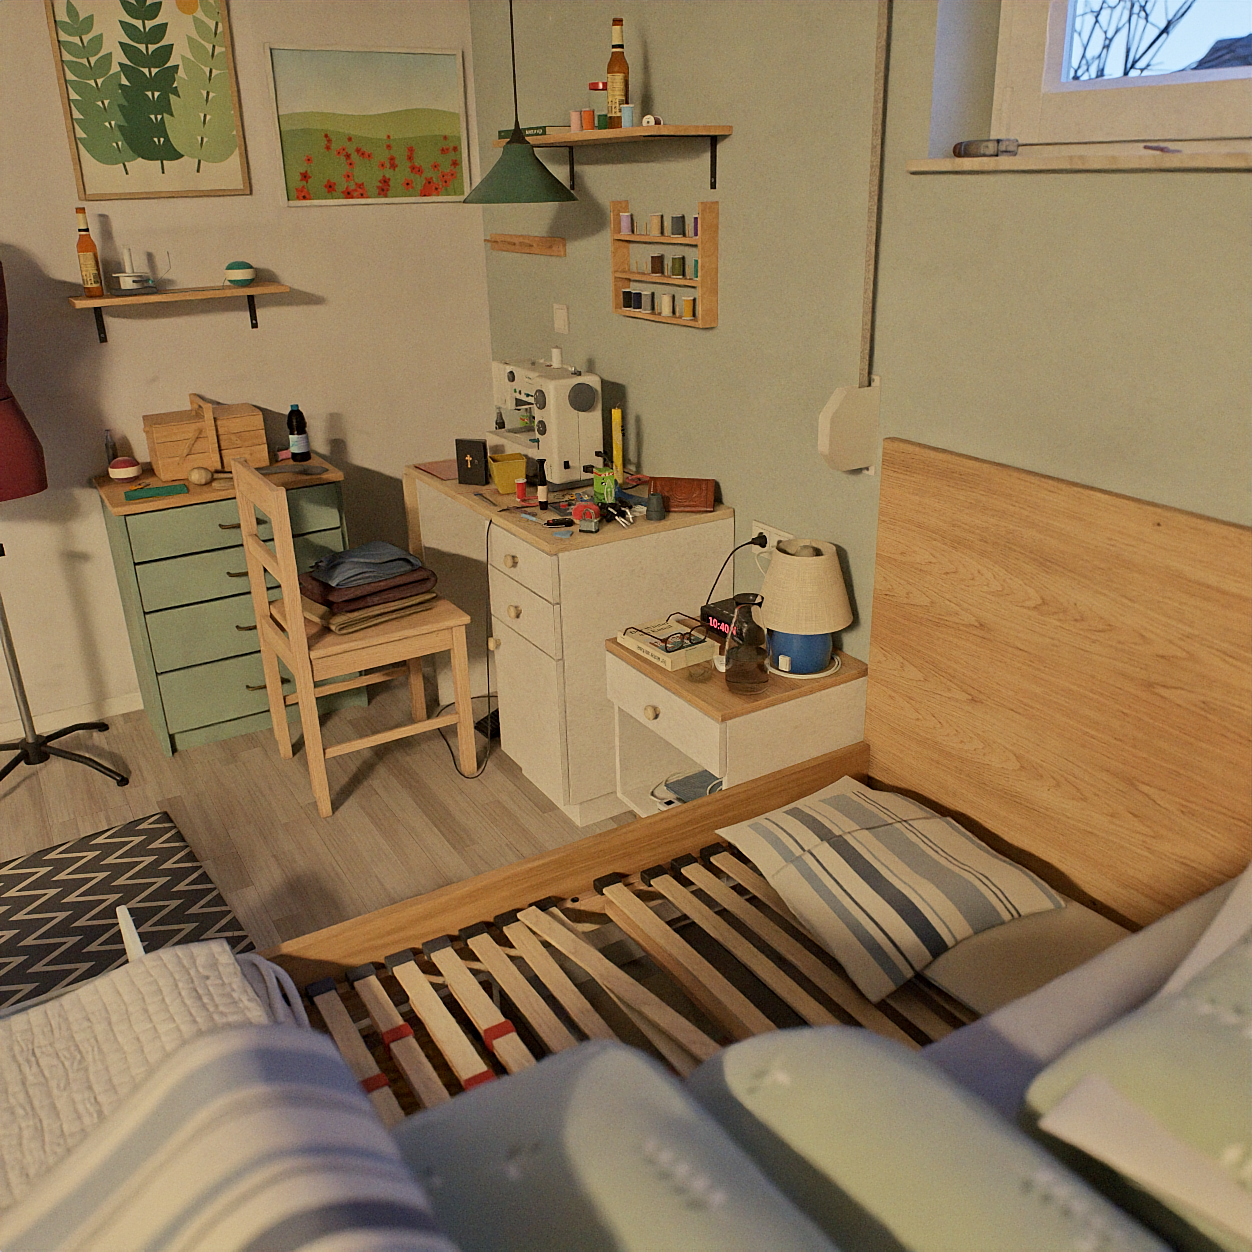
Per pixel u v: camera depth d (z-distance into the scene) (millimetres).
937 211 1936
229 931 2373
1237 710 1609
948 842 1933
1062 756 1911
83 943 2342
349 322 3381
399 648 2768
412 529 3211
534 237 3200
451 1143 887
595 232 2933
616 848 2063
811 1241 763
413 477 3161
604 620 2557
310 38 3069
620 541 2510
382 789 2928
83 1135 1337
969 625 2034
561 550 2435
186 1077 853
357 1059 1636
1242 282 1505
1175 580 1651
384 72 3193
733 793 2182
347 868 2592
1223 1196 811
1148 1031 931
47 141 2820
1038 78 1851
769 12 2184
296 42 3053
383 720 3303
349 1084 874
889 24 1933
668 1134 854
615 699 2530
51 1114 1370
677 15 2435
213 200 3072
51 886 2537
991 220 1842
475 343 3618
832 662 2366
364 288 3372
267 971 1685
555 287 3186
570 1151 839
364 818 2796
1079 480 1806
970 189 1864
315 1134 761
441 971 1833
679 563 2619
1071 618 1832
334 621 2727
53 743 3206
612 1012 2045
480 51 3267
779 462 2475
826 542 2305
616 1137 847
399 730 2845
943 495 2019
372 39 3155
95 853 2662
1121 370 1696
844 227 2140
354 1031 1692
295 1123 767
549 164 3063
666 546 2583
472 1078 1591
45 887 2534
